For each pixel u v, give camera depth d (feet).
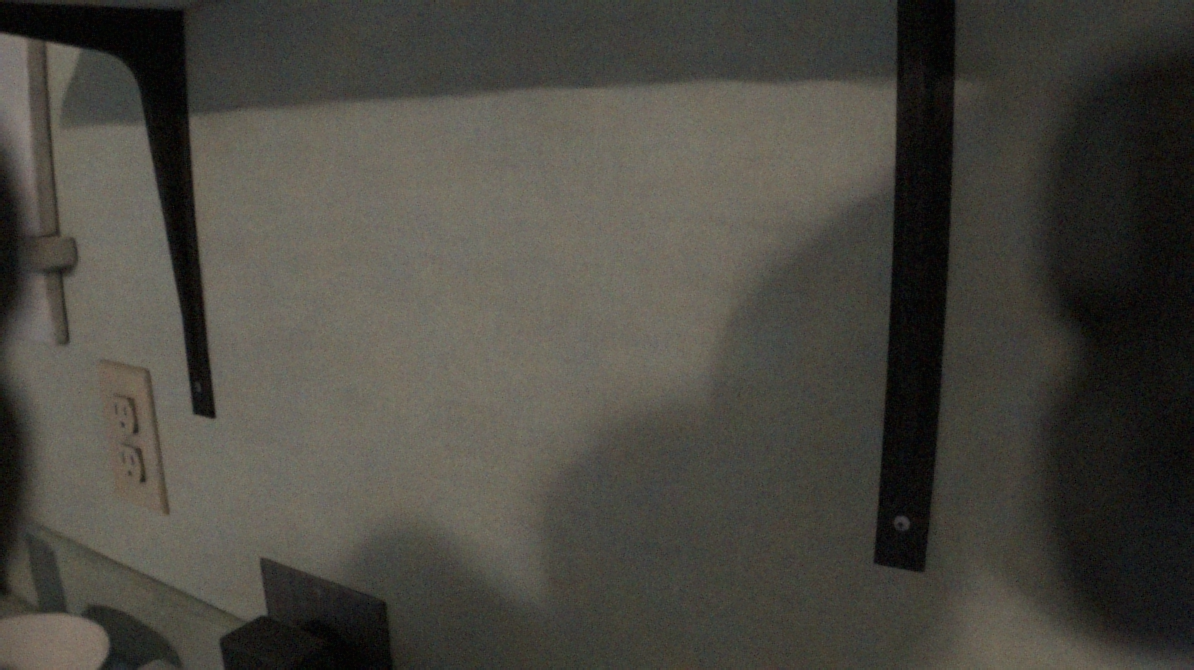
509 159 1.444
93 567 2.318
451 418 1.612
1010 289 1.109
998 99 1.071
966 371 1.157
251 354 1.859
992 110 1.077
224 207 1.816
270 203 1.742
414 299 1.600
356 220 1.634
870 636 1.295
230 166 1.783
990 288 1.122
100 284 2.117
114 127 1.972
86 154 2.052
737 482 1.356
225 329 1.889
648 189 1.334
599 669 1.560
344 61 1.578
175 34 1.783
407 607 1.773
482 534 1.631
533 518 1.564
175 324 1.980
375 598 1.805
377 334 1.662
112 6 1.628
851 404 1.245
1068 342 1.085
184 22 1.781
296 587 1.923
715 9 1.228
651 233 1.346
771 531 1.344
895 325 1.180
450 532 1.670
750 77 1.224
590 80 1.345
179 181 1.847
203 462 2.029
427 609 1.745
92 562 2.333
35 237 2.159
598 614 1.536
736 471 1.353
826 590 1.317
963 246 1.129
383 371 1.673
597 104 1.347
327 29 1.584
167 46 1.777
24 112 2.071
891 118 1.142
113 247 2.057
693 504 1.401
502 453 1.569
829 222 1.210
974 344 1.145
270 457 1.895
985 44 1.064
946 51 1.078
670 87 1.284
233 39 1.713
